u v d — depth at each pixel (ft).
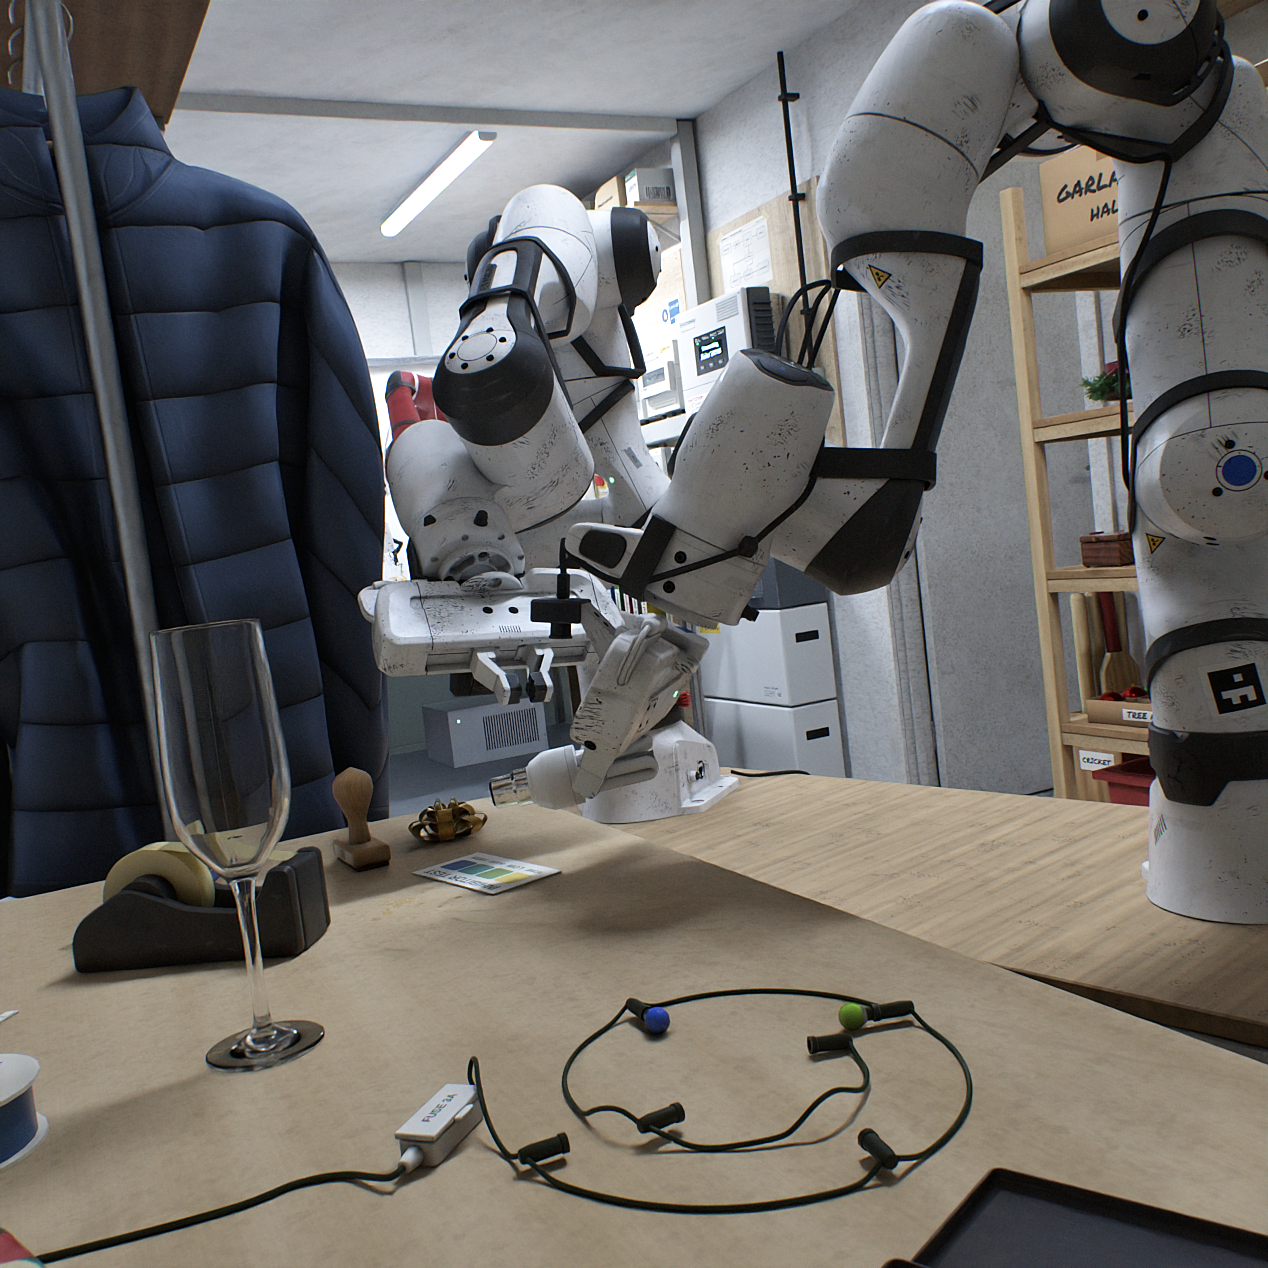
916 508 2.900
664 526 2.677
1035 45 2.898
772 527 2.665
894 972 2.062
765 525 2.705
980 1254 1.263
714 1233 1.372
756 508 2.669
